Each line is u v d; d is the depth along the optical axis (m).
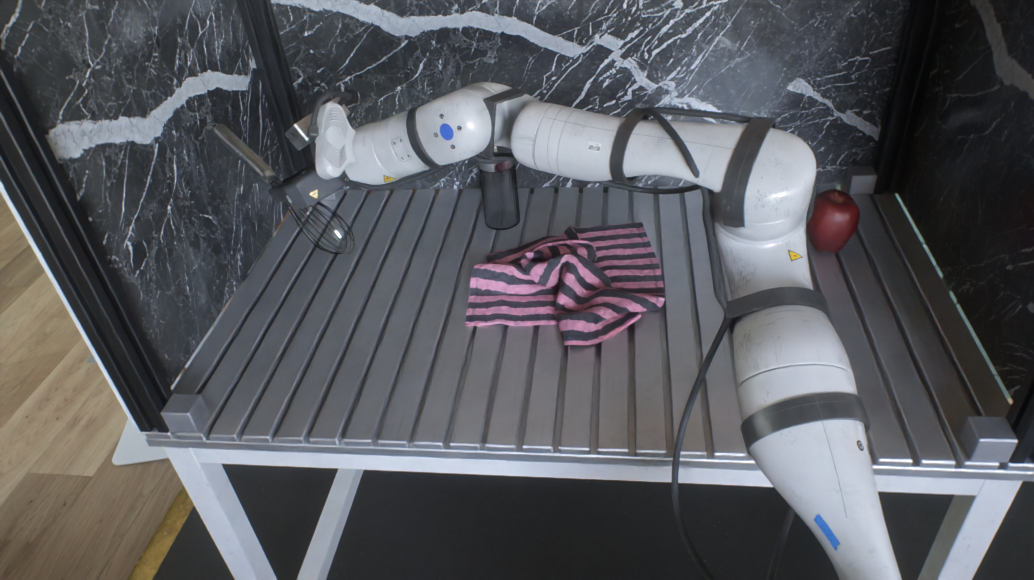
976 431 0.824
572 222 1.294
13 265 2.841
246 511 1.842
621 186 0.893
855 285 1.097
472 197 1.390
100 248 0.841
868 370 0.960
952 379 0.936
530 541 1.710
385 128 0.857
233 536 1.122
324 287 1.201
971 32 1.016
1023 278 0.879
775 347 0.605
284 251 1.298
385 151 0.857
